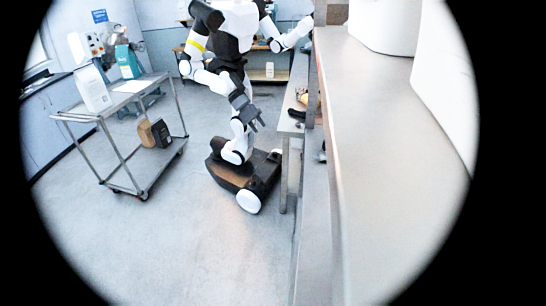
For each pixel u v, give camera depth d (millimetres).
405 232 79
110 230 1431
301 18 3174
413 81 189
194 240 1361
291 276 726
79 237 1362
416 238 75
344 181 107
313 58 652
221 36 1071
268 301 1019
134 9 3728
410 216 85
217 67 1276
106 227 1452
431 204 88
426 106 166
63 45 2516
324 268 380
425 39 161
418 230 78
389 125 147
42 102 1872
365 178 107
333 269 96
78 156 2242
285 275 1133
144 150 2041
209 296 1057
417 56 180
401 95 187
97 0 2923
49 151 2013
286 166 1230
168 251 1297
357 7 387
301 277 371
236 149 1620
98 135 2613
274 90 3418
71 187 1817
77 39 2719
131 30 3738
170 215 1542
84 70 1144
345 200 97
